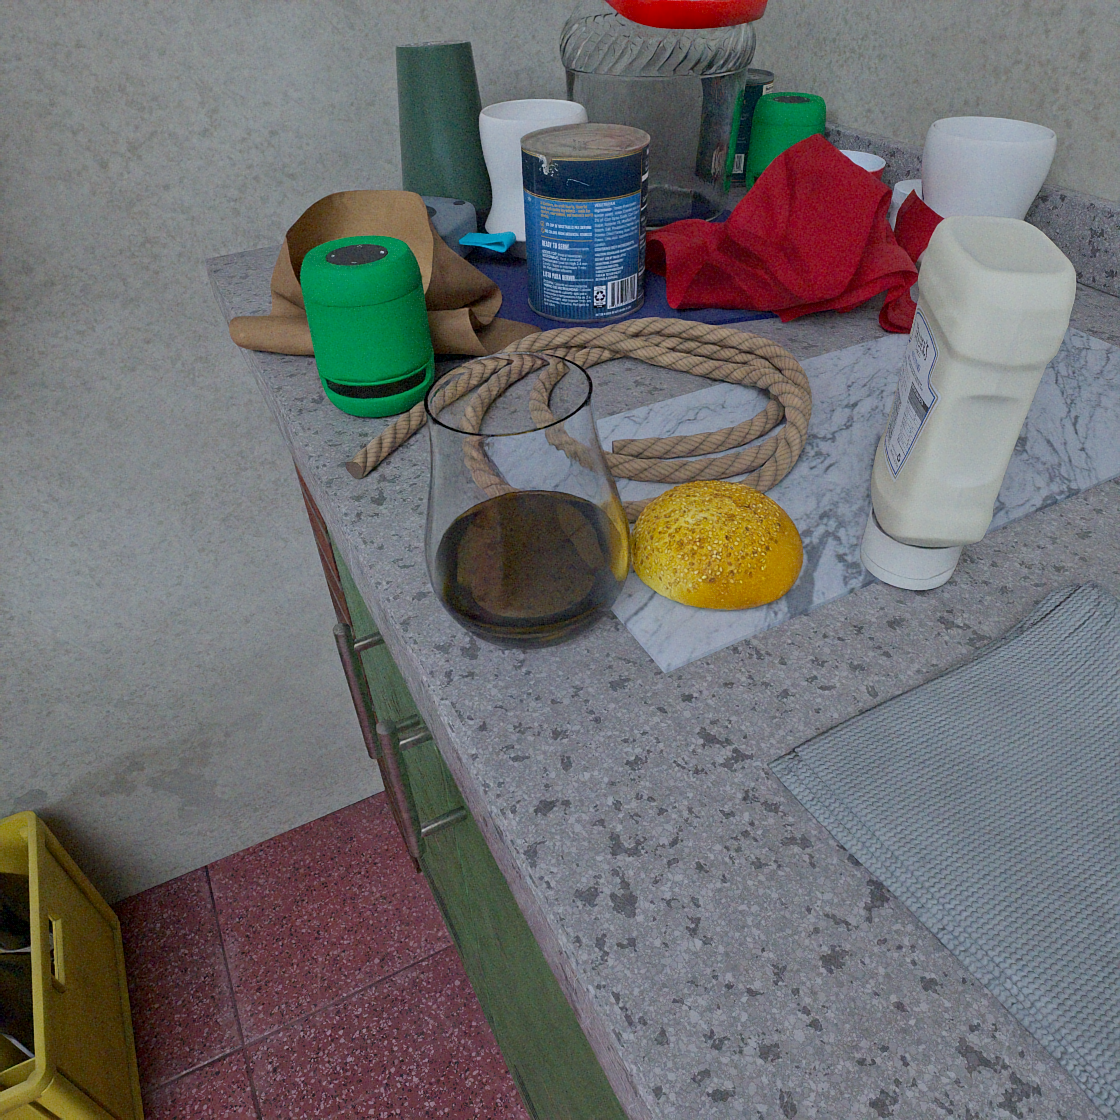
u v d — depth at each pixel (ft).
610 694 1.053
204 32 2.199
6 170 2.165
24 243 2.280
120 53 2.138
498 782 0.955
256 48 2.277
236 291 2.171
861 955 0.786
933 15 2.234
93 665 3.157
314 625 3.559
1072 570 1.211
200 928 3.846
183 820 3.853
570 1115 1.942
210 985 3.637
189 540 3.051
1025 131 1.933
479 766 0.973
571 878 0.859
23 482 2.650
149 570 3.043
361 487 1.434
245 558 3.208
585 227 1.762
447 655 1.115
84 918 3.443
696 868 0.864
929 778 0.912
